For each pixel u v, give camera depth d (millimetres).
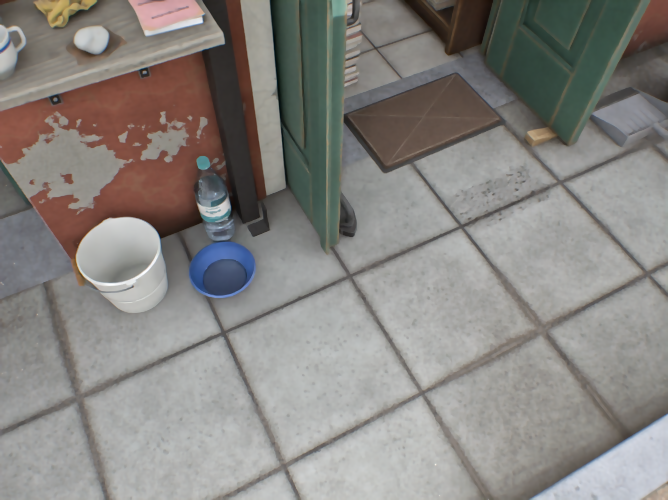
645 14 2103
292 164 1724
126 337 1584
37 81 936
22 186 1378
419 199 1868
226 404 1485
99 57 971
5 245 1744
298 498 1363
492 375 1540
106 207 1559
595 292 1686
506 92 2157
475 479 1393
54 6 1018
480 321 1628
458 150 1990
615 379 1540
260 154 1690
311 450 1425
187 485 1375
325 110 1251
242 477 1387
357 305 1650
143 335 1588
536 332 1612
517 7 1954
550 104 1990
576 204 1867
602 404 1501
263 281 1689
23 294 1652
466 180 1916
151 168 1529
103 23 1022
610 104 2120
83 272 1471
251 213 1779
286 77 1467
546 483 1390
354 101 2117
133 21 1027
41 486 1369
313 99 1331
